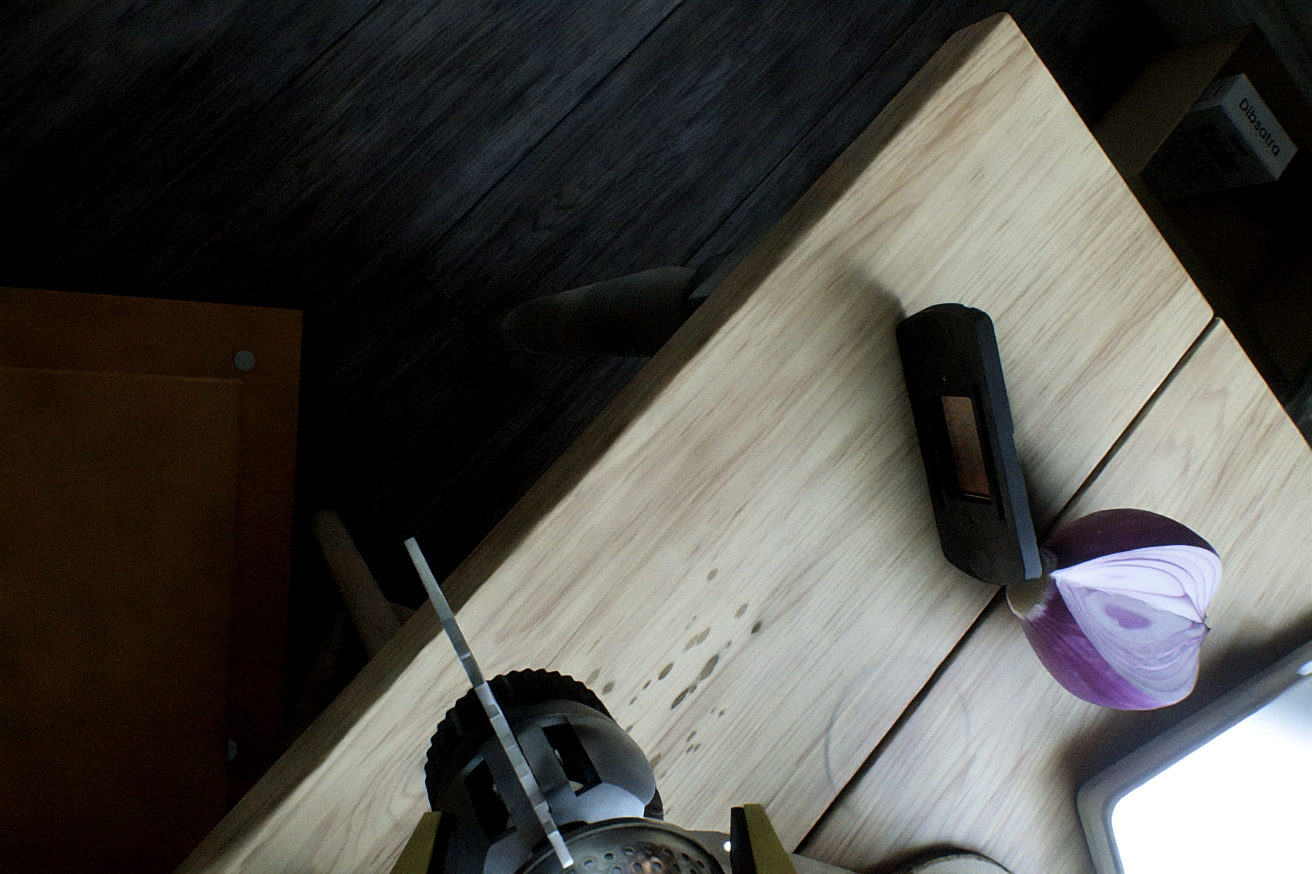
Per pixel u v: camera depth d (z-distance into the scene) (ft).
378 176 3.391
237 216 3.248
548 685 0.627
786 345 1.216
